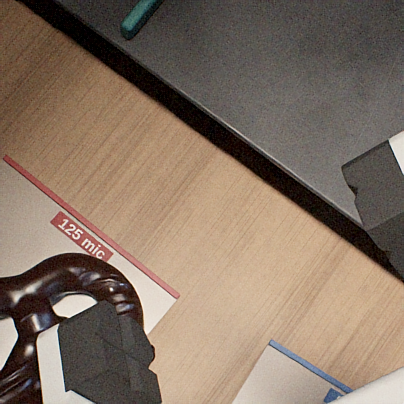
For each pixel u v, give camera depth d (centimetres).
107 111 46.6
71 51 46.8
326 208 47.8
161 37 43.0
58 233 45.2
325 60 44.3
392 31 45.2
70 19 47.1
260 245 46.9
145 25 43.0
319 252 47.4
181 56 43.1
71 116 46.3
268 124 43.3
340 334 46.8
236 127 43.0
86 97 46.6
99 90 46.7
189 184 46.7
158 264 45.8
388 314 47.5
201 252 46.3
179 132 47.1
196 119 47.4
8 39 46.3
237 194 47.1
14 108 45.8
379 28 45.1
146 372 17.5
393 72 44.8
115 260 45.5
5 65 46.1
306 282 47.0
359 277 47.5
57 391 16.4
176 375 45.1
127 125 46.7
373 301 47.4
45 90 46.2
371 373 46.8
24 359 42.3
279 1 44.4
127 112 46.8
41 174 45.5
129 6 43.0
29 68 46.3
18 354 42.3
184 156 46.9
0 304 42.2
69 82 46.5
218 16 43.7
